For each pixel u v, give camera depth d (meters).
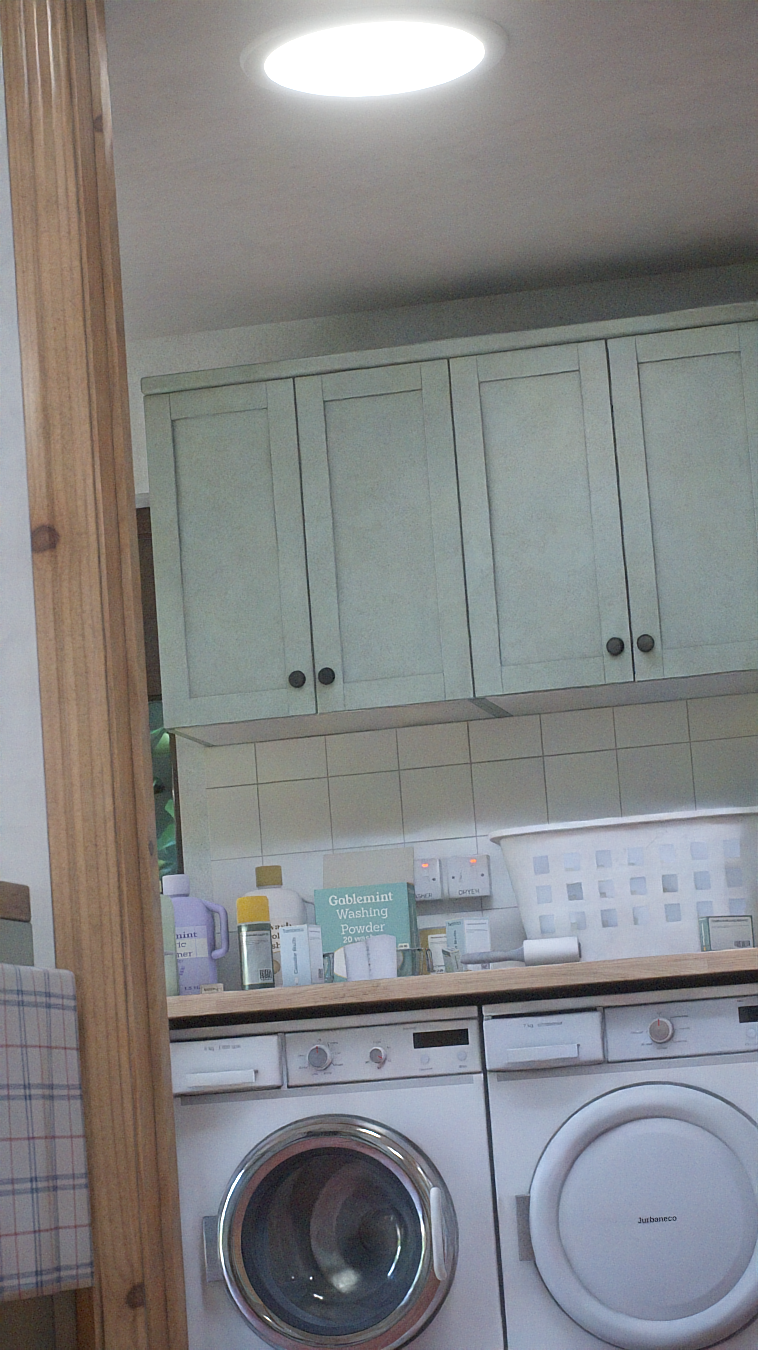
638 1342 5.927
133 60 5.235
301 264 6.514
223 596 6.568
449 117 5.646
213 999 6.158
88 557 3.564
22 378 3.596
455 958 6.179
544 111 5.651
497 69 5.410
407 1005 6.398
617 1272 5.955
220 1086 6.177
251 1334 6.128
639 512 6.396
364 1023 6.152
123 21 5.053
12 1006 3.222
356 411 6.555
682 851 6.181
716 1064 6.002
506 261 6.603
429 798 6.750
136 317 6.830
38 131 3.628
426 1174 6.056
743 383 6.383
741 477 6.369
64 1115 3.347
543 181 6.066
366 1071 6.138
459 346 6.504
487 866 6.673
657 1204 5.952
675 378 6.422
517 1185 6.054
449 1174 6.084
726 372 6.401
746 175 6.123
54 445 3.578
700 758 6.639
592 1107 6.003
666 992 6.036
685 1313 5.924
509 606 6.438
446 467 6.492
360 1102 6.137
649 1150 5.969
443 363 6.520
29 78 3.638
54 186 3.622
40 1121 3.255
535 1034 6.059
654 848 6.191
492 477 6.477
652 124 5.769
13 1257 3.161
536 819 6.696
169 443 6.624
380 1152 6.070
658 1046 6.025
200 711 6.541
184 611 6.582
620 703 6.660
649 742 6.665
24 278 3.609
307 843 6.795
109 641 3.558
